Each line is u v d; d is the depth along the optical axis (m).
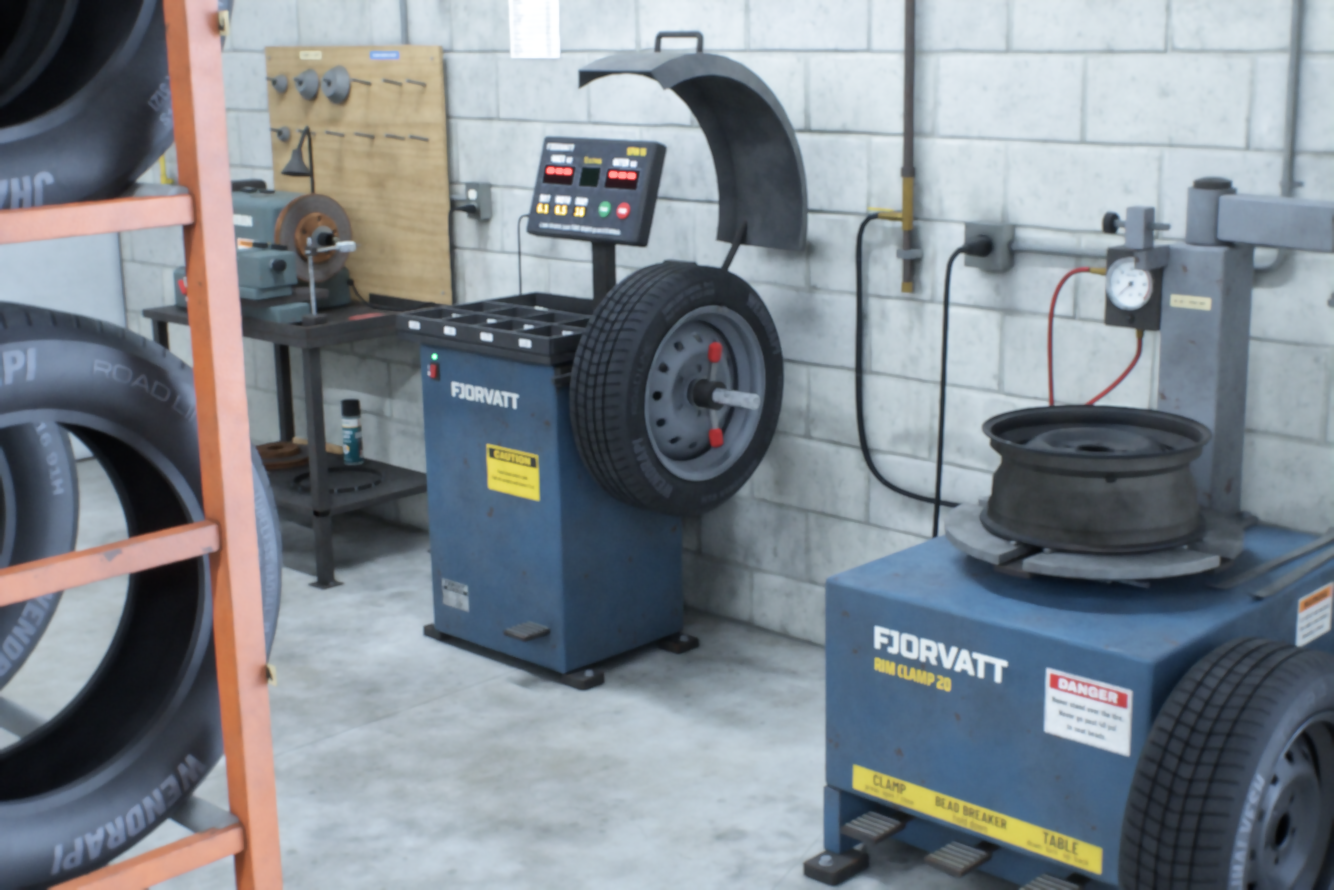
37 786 2.098
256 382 6.685
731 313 4.504
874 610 3.479
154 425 1.925
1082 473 3.359
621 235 4.751
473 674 4.798
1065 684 3.201
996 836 3.370
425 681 4.754
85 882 1.880
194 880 3.673
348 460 6.060
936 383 4.521
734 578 5.136
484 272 5.658
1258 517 3.974
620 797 4.026
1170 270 3.749
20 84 1.933
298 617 5.283
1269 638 3.400
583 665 4.737
